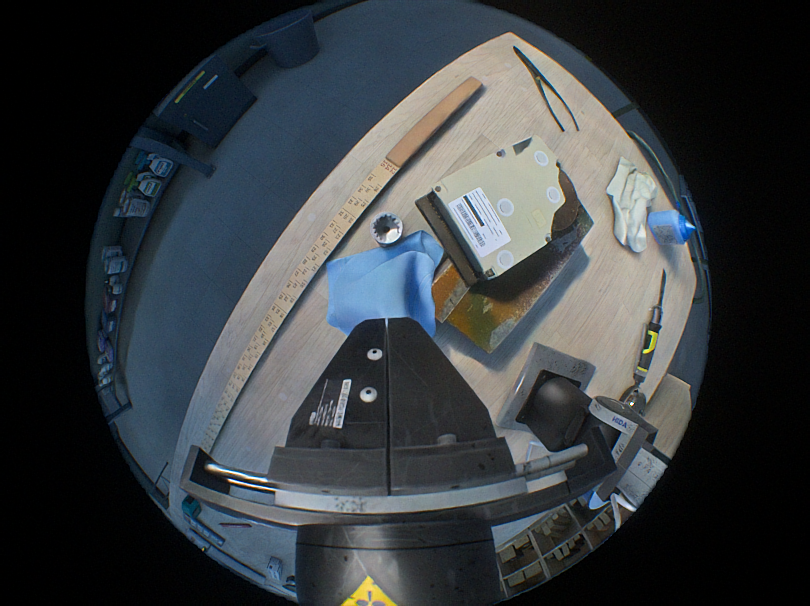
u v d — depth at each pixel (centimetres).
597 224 31.8
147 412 137.9
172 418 137.5
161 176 93.9
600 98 105.0
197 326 127.2
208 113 84.9
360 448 6.6
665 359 35.6
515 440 36.7
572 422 24.7
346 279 29.0
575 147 30.0
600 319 34.0
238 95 92.6
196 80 54.9
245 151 113.4
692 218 109.2
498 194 21.4
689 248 120.6
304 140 113.7
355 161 30.7
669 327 34.5
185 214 117.5
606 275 33.0
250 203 118.0
